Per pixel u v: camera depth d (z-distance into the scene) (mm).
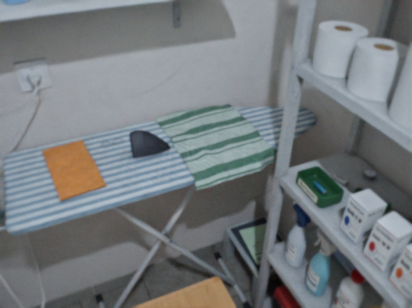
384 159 1153
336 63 842
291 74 948
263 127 1279
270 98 1531
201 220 1773
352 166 1182
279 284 1802
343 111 1268
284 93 1549
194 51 1264
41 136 1195
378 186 1107
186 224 1743
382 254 848
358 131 1179
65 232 1459
